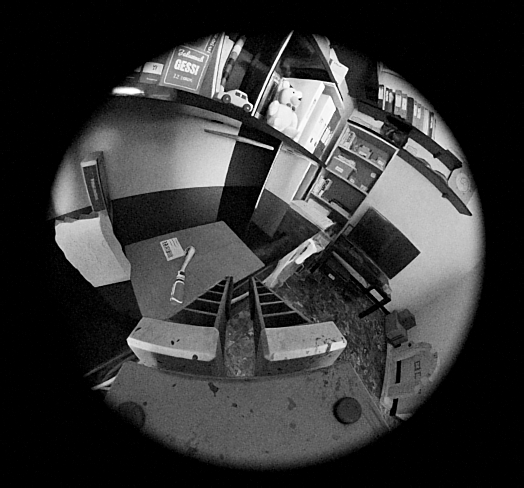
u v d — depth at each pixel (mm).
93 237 119
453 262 759
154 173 431
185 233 377
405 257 1048
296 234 638
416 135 624
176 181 537
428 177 745
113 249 162
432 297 1008
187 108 206
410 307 1254
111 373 147
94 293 155
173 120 331
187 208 474
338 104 417
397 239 1070
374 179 1206
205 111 223
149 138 318
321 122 501
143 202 400
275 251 484
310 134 528
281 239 556
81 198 231
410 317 1095
